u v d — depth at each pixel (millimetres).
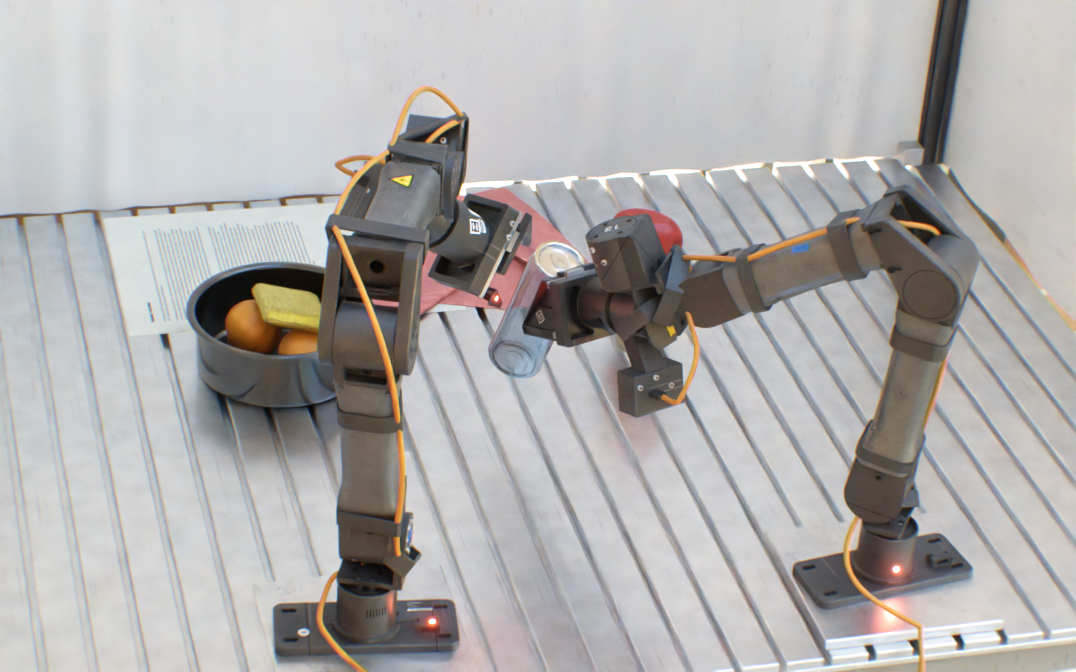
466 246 2647
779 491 2898
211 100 3300
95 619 2608
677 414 3005
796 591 2708
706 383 3067
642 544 2778
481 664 2584
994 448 2984
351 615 2554
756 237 3386
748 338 3163
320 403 2978
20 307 3120
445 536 2785
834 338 3176
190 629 2606
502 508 2819
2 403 2939
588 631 2641
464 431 2946
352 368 2371
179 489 2812
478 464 2890
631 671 2589
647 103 3466
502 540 2768
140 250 3256
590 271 2755
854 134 3577
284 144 3360
